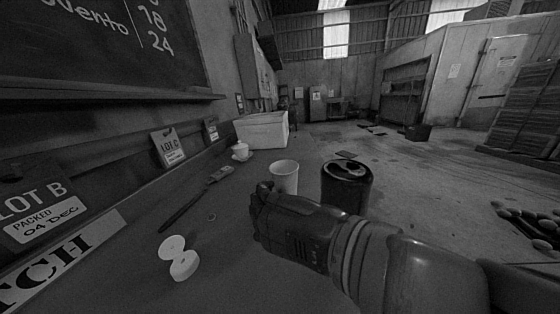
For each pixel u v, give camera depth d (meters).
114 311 0.185
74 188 0.239
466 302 0.057
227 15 1.079
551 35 2.707
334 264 0.093
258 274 0.214
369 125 4.397
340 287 0.091
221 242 0.271
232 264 0.231
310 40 5.150
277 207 0.142
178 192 0.454
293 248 0.126
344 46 5.173
